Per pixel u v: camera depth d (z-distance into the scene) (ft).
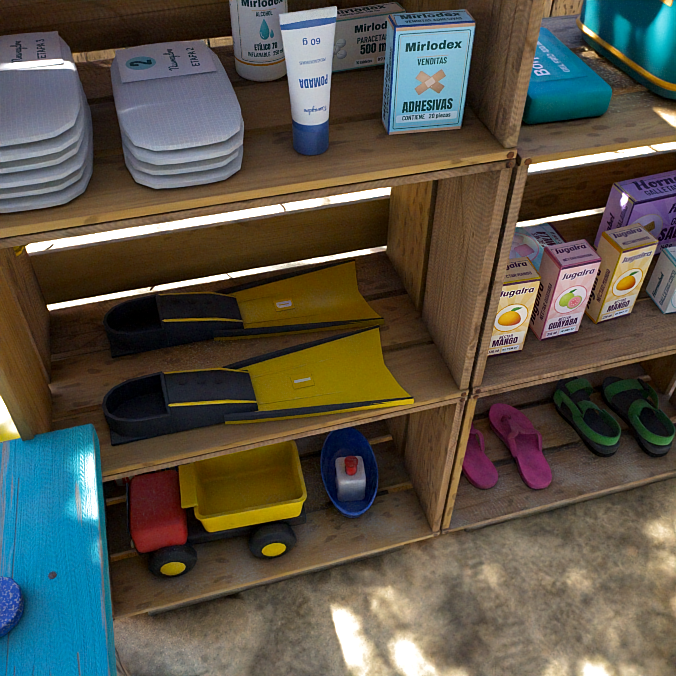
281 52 2.427
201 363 3.043
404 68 2.091
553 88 2.304
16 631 2.000
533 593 3.678
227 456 3.560
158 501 3.386
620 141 2.283
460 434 3.184
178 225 5.824
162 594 3.472
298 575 3.704
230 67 2.554
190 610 3.602
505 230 2.410
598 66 2.653
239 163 2.069
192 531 3.513
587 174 3.601
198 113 2.024
